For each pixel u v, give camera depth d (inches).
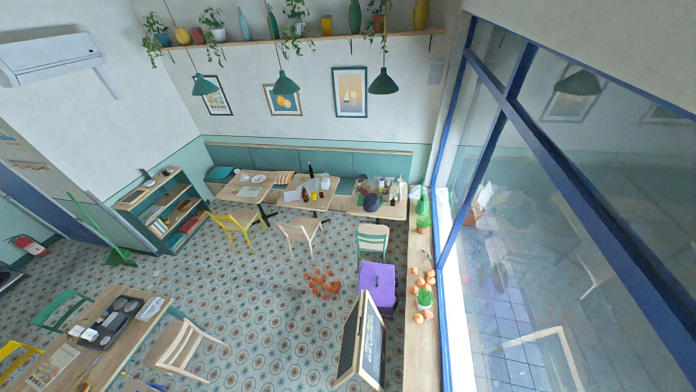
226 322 102.04
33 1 77.72
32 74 75.16
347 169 139.80
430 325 77.77
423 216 104.24
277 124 132.76
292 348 92.49
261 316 102.91
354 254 123.76
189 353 78.01
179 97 133.98
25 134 79.49
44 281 125.45
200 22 104.15
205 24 104.27
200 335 82.22
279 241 134.34
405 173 132.26
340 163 138.23
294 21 95.85
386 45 94.47
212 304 108.75
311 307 104.26
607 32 18.78
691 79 12.80
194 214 152.36
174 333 82.76
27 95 78.94
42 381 64.22
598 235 21.69
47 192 106.39
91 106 96.09
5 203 126.77
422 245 102.16
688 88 12.91
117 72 103.58
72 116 90.75
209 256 129.99
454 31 86.46
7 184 110.86
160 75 122.14
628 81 16.58
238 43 99.64
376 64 100.12
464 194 65.30
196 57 115.94
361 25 91.69
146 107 117.17
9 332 105.42
